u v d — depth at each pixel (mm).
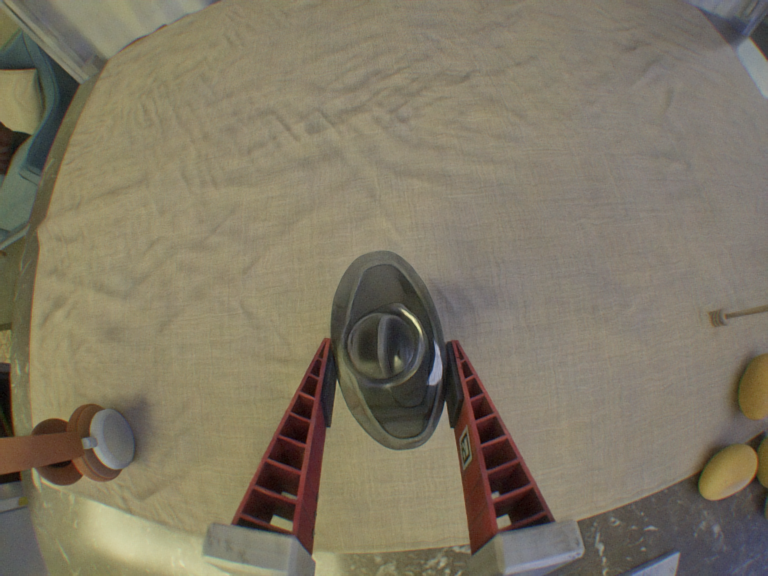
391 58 366
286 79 375
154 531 267
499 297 290
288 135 351
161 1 417
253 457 279
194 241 334
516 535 65
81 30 382
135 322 322
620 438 249
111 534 267
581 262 289
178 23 470
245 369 298
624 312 274
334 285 307
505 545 63
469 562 80
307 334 300
